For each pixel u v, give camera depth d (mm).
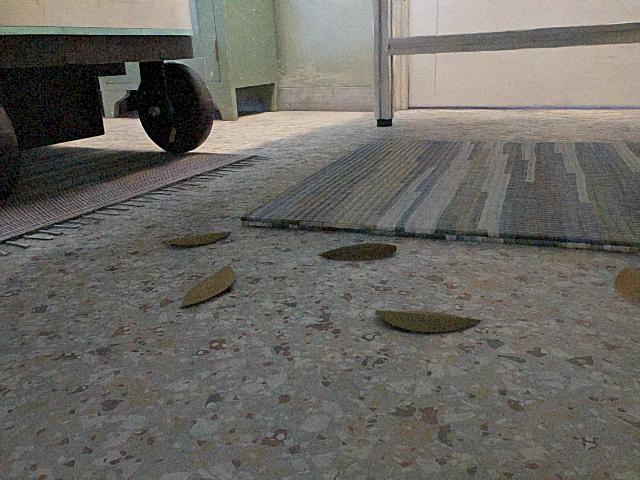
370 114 1778
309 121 1681
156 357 397
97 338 428
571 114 1528
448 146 1094
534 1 1609
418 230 614
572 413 316
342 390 347
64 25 802
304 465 286
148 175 989
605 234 566
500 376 354
